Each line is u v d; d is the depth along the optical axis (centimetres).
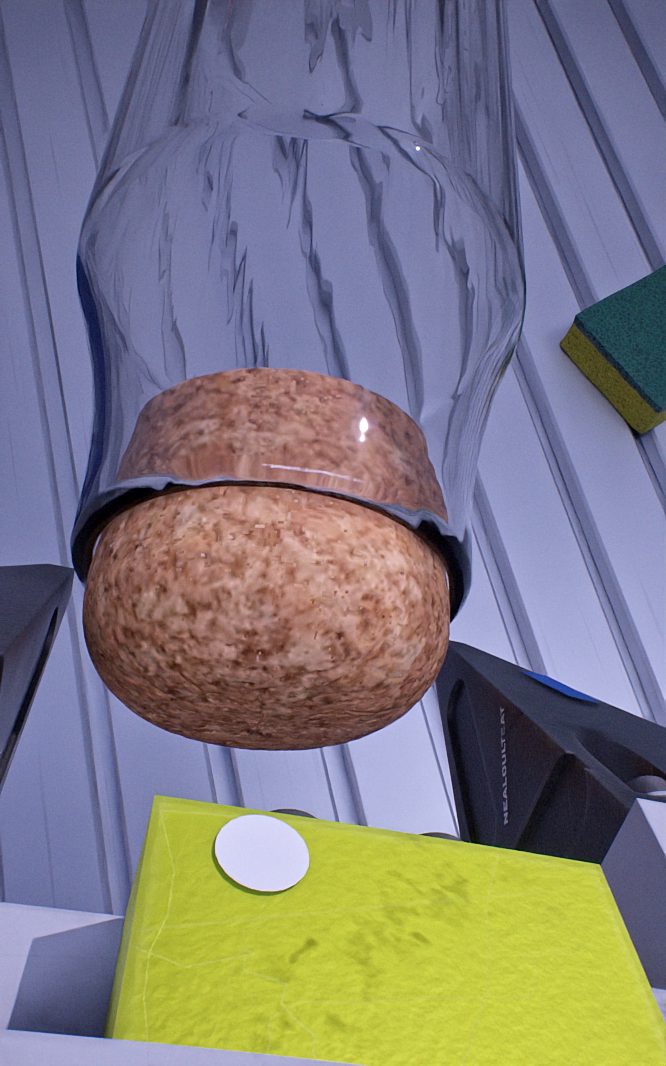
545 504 38.7
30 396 38.9
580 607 36.9
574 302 43.1
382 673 11.4
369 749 34.0
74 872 31.6
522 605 36.8
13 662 9.6
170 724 12.6
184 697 11.7
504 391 40.8
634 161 46.9
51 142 44.5
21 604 10.9
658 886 7.7
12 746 11.2
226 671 11.0
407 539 11.7
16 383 39.1
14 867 31.5
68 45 47.0
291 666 11.0
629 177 46.5
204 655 10.9
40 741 33.2
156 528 11.2
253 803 32.9
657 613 37.1
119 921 5.7
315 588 10.7
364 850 5.3
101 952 5.4
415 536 11.9
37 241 42.2
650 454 41.0
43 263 41.6
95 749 34.4
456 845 5.5
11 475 37.3
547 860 5.6
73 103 45.5
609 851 8.6
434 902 5.1
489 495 38.6
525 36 49.9
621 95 48.6
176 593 10.8
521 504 38.6
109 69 46.6
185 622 10.8
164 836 5.0
